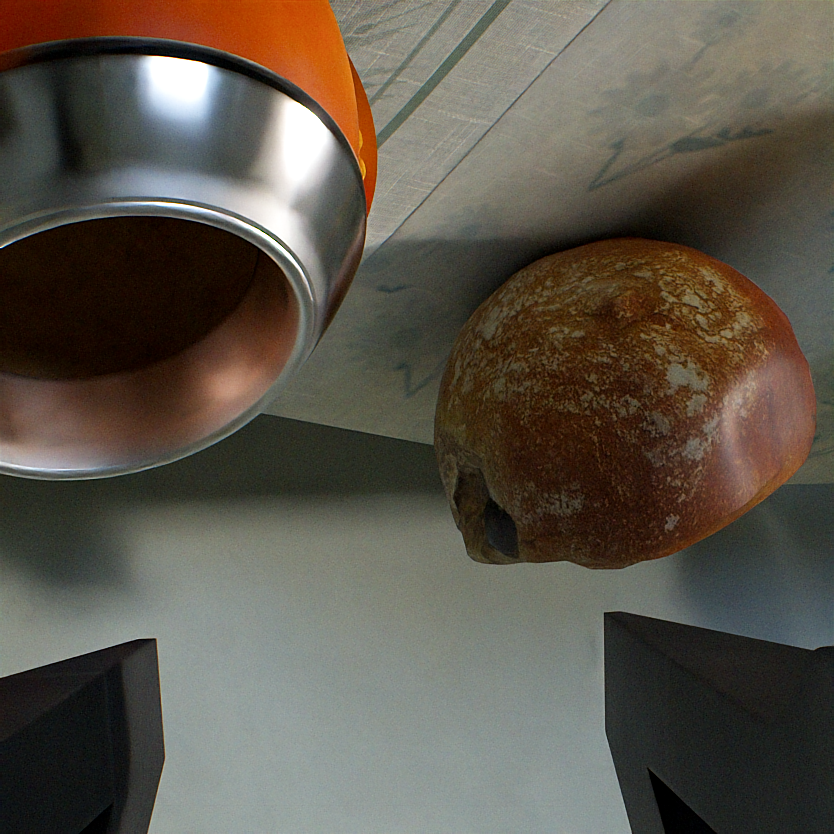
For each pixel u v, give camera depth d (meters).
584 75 0.495
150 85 0.287
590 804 0.954
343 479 0.926
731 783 0.143
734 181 0.557
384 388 0.598
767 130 0.541
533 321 0.522
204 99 0.291
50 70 0.282
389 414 0.612
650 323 0.516
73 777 0.156
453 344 0.561
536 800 0.929
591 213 0.549
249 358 0.334
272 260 0.320
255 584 0.860
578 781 0.955
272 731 0.833
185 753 0.796
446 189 0.519
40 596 0.778
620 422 0.505
